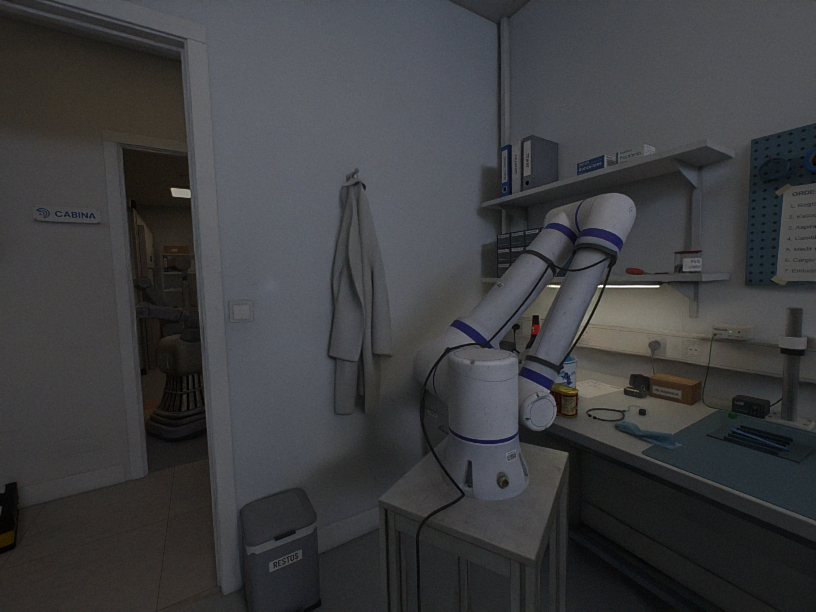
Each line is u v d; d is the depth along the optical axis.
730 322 1.187
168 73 2.179
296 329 1.456
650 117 1.356
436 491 0.751
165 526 1.745
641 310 1.424
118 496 2.004
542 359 0.877
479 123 1.918
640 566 1.434
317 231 1.482
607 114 1.493
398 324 1.711
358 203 1.510
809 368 1.003
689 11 1.233
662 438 0.904
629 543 1.509
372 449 1.668
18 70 1.846
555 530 0.895
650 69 1.346
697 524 1.302
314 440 1.518
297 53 1.406
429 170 1.762
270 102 1.362
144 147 2.134
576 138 1.619
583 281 0.897
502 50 1.909
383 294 1.509
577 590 1.332
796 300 1.053
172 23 1.180
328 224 1.505
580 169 1.442
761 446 0.850
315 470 1.527
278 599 1.207
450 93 1.807
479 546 0.618
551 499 0.714
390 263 1.671
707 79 1.201
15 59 1.839
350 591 1.353
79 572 1.476
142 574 1.458
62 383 1.993
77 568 1.498
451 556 1.510
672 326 1.334
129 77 2.083
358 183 1.512
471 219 1.921
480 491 0.719
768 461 0.808
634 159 1.198
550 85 1.718
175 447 2.592
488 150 1.961
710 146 1.043
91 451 2.073
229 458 1.335
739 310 1.165
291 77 1.398
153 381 4.396
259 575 1.170
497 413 0.727
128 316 2.123
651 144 1.358
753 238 1.112
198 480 2.147
